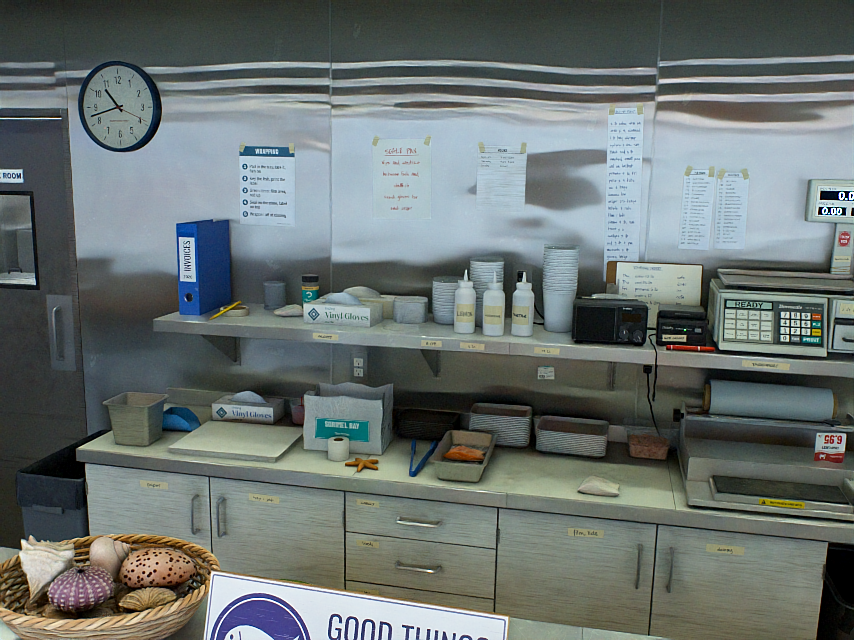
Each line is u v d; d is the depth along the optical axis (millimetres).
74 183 3201
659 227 2743
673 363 2399
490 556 2457
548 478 2524
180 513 2673
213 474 2603
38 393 3465
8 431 3535
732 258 2709
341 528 2551
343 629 770
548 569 2423
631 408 2872
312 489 2549
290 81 2935
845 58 2529
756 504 2272
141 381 3291
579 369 2888
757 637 2319
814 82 2561
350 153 2934
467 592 2494
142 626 868
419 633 753
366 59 2861
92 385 3346
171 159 3091
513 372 2943
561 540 2398
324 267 3032
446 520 2467
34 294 3383
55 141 3236
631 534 2348
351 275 3014
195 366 3225
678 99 2659
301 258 3046
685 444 2559
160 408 2790
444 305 2740
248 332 2685
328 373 3104
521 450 2776
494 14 2739
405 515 2495
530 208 2827
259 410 3003
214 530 2655
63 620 836
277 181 3012
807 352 2322
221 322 2722
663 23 2628
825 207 2554
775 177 2635
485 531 2446
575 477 2536
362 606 769
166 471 2661
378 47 2844
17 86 3182
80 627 833
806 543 2242
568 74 2721
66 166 3191
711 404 2615
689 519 2288
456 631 745
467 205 2873
